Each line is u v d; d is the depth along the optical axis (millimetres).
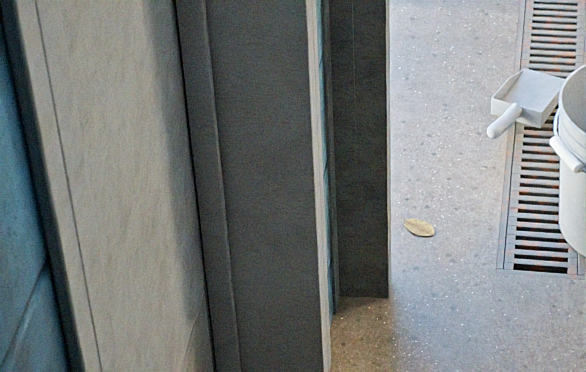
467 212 2772
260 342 2397
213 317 2358
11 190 945
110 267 1785
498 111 2977
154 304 2010
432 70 3109
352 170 2441
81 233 1054
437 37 3197
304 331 2366
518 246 2705
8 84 926
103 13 1687
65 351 1079
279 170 2169
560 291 2606
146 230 1942
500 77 3080
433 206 2788
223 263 2282
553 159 2878
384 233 2519
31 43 924
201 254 2280
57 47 974
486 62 3121
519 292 2609
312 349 2388
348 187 2465
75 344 1069
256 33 2026
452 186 2829
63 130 998
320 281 2301
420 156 2900
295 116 2104
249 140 2143
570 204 2635
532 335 2530
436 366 2487
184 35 2030
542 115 2937
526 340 2522
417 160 2891
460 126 2964
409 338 2537
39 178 976
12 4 893
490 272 2649
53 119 976
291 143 2135
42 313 1021
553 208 2771
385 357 2507
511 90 3042
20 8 900
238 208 2227
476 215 2764
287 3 1989
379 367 2491
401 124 2977
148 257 1961
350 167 2438
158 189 1990
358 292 2608
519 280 2631
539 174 2846
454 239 2718
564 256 2674
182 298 2173
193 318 2254
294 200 2200
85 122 1647
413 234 2733
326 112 2320
